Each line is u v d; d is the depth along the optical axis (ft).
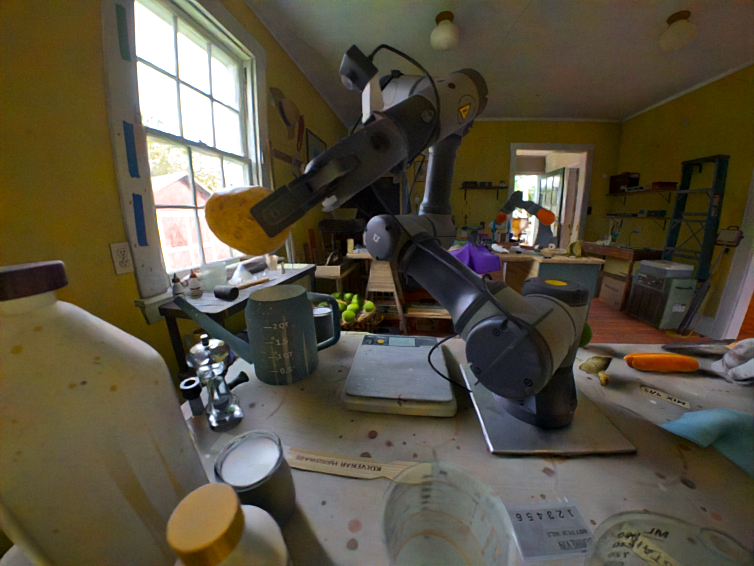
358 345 1.907
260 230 0.685
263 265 4.972
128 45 2.184
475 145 10.490
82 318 0.462
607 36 4.660
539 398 1.018
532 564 0.562
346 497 0.793
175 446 0.544
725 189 5.323
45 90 1.617
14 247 1.549
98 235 2.204
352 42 5.520
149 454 0.475
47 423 0.323
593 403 1.151
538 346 0.663
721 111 5.188
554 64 6.001
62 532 0.319
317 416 1.186
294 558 0.606
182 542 0.268
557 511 0.687
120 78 2.177
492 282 0.903
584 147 9.499
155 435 0.493
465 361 1.641
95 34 1.897
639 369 1.348
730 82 4.829
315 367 1.566
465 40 5.381
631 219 8.828
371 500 0.782
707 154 5.732
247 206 0.665
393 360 1.495
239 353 1.467
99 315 2.229
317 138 7.765
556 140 9.741
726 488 0.633
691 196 6.331
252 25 4.229
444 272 1.010
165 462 0.510
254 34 4.326
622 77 6.132
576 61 5.741
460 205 11.265
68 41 1.697
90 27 1.839
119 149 2.286
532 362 0.671
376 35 5.286
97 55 1.959
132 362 0.485
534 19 4.500
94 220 2.157
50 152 1.734
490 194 10.880
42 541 0.300
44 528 0.301
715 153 5.502
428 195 1.381
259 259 4.885
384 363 1.465
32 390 0.331
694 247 6.294
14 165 1.500
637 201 8.491
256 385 1.416
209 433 1.046
